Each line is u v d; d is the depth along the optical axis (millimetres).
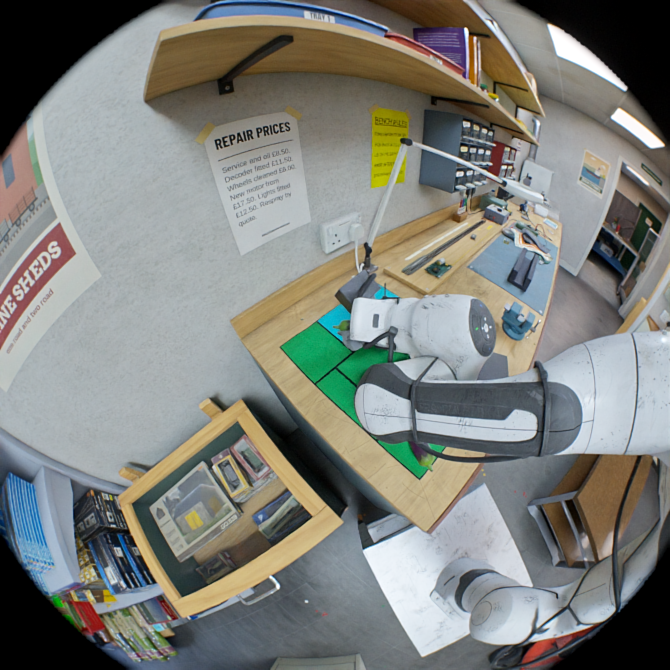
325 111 366
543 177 1499
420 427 211
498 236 972
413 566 401
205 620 518
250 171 375
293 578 790
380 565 414
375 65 222
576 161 1224
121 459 490
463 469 392
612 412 84
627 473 451
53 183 97
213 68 131
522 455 133
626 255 2471
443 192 918
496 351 556
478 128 531
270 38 90
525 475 997
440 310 262
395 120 487
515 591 130
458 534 438
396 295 697
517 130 669
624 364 83
